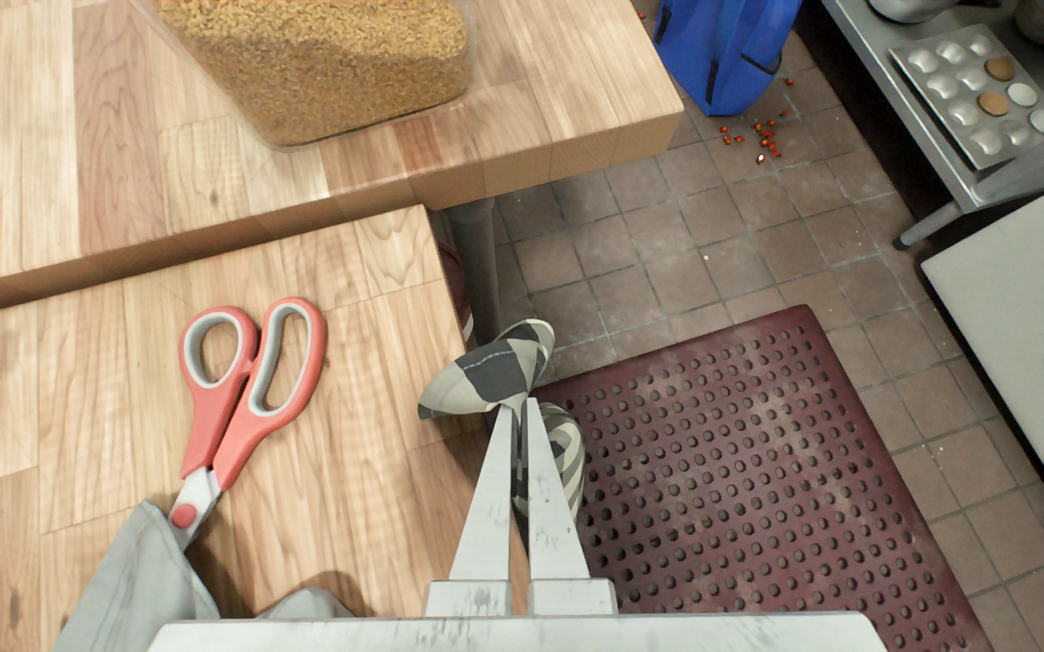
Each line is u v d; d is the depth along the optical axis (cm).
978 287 112.3
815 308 125.6
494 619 9.0
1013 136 113.2
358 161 28.7
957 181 110.0
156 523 22.0
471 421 26.0
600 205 133.5
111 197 27.4
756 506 109.7
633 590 103.6
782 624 8.9
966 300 115.7
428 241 29.3
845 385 118.5
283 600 22.3
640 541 105.4
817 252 130.9
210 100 29.7
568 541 12.4
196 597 20.2
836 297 126.7
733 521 107.3
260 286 28.1
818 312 125.3
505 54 31.6
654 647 8.6
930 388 119.7
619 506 108.9
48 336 26.8
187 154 28.5
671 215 133.2
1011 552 108.2
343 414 25.9
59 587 23.0
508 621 8.9
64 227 26.7
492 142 29.4
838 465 111.8
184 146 28.6
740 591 102.9
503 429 16.0
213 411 24.7
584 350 120.2
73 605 22.8
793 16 113.8
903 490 111.0
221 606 22.9
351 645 8.5
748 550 105.5
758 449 112.4
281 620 9.0
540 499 13.6
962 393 119.7
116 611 21.9
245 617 22.8
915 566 105.4
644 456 112.4
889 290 127.9
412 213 29.9
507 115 30.0
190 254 28.9
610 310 123.7
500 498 13.6
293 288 28.1
